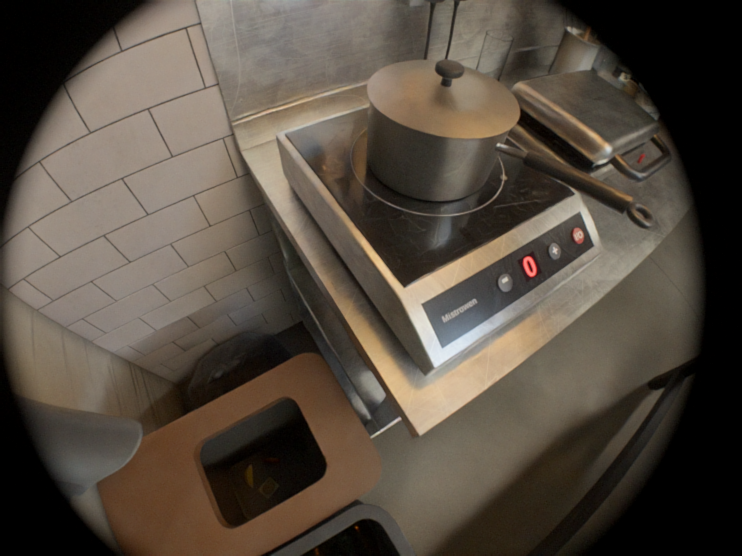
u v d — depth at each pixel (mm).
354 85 605
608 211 528
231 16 405
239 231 775
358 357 779
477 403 1217
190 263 769
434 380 379
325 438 563
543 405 1209
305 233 490
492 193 400
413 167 351
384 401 502
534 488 1057
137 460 531
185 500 503
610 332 1366
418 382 378
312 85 567
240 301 1018
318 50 517
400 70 361
